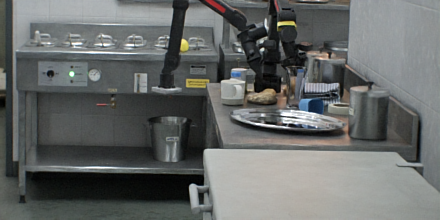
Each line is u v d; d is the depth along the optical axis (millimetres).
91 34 6236
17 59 5631
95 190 6128
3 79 8805
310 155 3109
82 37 6236
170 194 6095
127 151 6218
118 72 5677
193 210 2553
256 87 4252
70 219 5486
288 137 3382
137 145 6411
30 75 5650
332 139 3371
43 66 5646
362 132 3382
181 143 5954
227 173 2836
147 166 5832
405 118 3384
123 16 6272
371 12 4110
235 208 2471
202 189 2764
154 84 5701
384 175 2871
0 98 9260
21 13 6231
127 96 6356
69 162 5865
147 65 5681
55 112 6345
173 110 6388
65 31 6224
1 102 9157
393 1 3719
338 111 3865
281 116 3739
